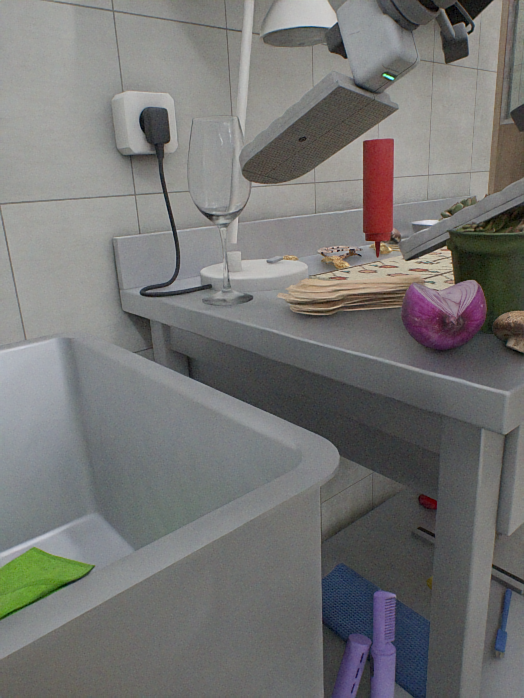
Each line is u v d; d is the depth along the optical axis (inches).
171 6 31.61
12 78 27.01
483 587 19.80
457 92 51.88
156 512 25.24
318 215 41.87
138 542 28.13
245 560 13.61
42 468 29.70
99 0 28.94
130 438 25.54
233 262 31.29
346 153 43.66
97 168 30.72
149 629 12.00
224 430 18.68
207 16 33.23
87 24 28.79
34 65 27.54
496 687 33.46
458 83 51.68
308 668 16.50
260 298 28.28
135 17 30.37
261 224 38.34
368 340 20.26
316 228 42.02
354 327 22.06
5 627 9.85
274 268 32.03
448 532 19.22
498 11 53.59
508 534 19.35
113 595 10.48
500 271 19.02
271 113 37.93
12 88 27.10
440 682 21.33
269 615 14.71
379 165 36.59
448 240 20.26
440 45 48.71
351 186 44.85
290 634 15.53
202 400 19.61
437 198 53.33
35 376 28.40
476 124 55.16
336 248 40.61
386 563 44.53
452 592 19.74
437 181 52.73
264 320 23.89
